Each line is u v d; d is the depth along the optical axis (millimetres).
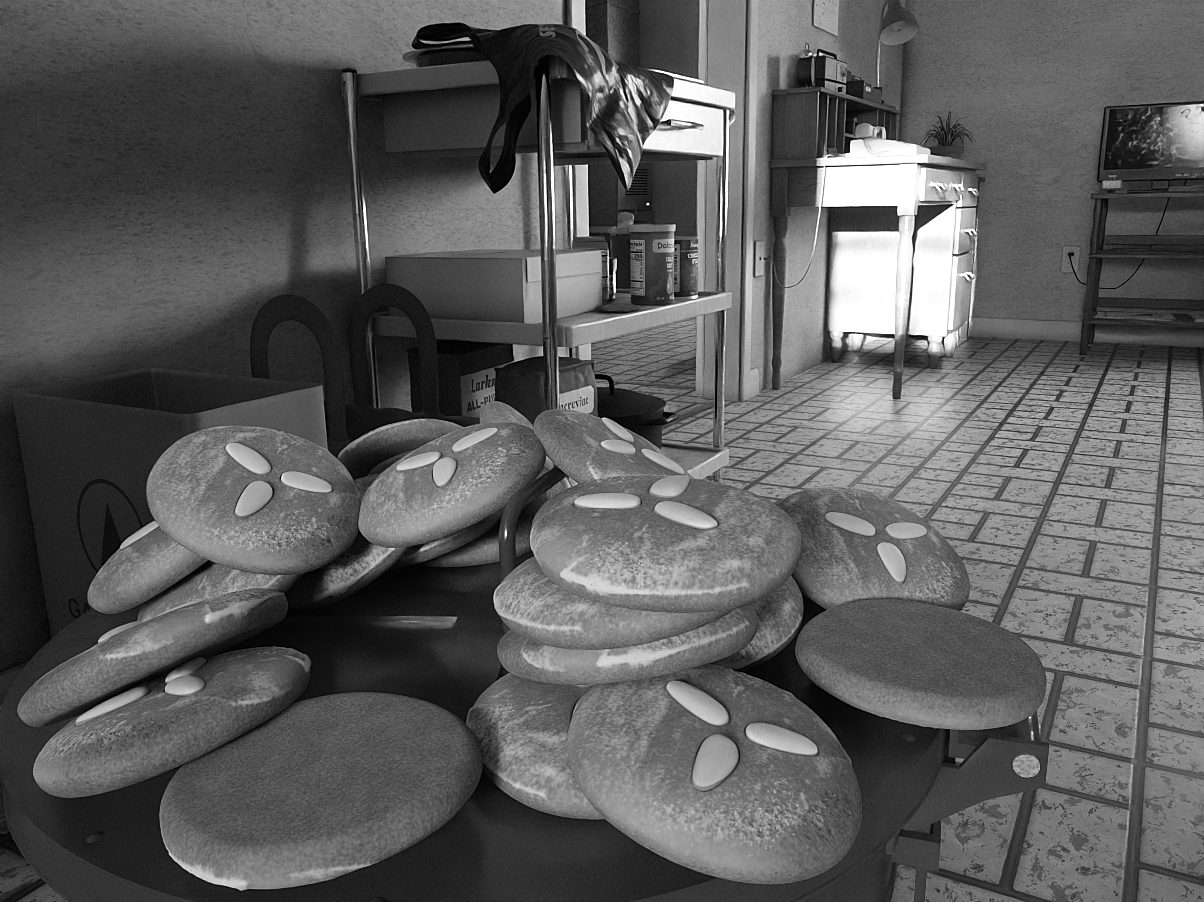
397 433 532
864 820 304
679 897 269
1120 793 1078
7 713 369
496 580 469
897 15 3675
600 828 292
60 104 1193
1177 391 3288
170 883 274
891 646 362
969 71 4445
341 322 1638
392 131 1590
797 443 2664
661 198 7030
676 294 1890
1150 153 3905
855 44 3912
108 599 407
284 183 1503
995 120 4436
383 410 1474
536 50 1324
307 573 434
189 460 410
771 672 384
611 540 291
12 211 1157
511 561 386
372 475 487
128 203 1284
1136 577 1688
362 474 552
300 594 431
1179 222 4178
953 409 3064
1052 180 4377
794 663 392
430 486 406
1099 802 1062
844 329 3915
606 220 6586
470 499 393
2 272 1155
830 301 3918
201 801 275
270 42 1452
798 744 286
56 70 1184
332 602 432
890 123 3918
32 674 399
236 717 299
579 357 2290
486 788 311
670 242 1778
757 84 3082
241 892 269
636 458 426
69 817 304
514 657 323
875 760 328
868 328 3868
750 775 272
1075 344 4378
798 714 305
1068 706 1264
